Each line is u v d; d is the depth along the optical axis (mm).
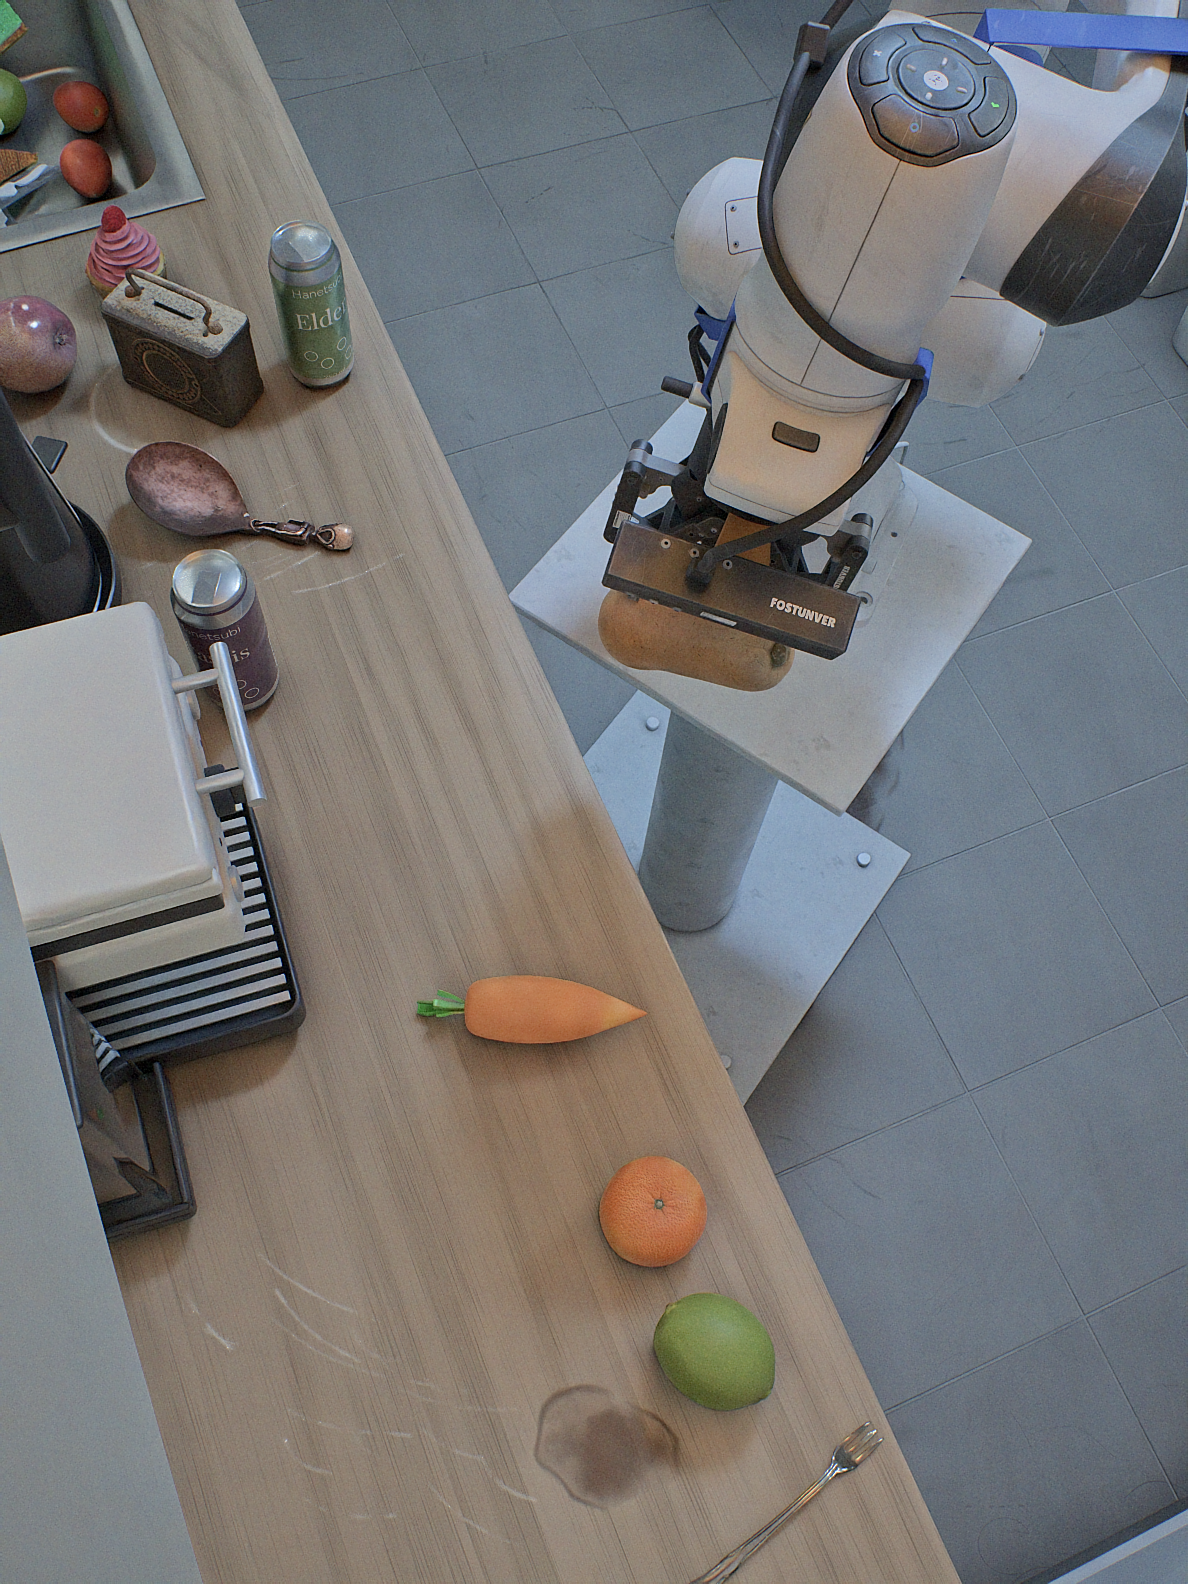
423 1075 876
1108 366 2367
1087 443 2290
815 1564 764
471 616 1026
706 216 910
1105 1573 1465
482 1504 771
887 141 531
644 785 1963
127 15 1308
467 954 913
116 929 665
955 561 1249
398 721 986
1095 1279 1706
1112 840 1971
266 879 881
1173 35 630
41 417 1092
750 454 624
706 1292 826
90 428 1089
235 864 916
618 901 933
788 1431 794
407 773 968
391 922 920
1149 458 2282
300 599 1027
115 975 701
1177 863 1960
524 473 2210
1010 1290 1696
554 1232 838
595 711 2027
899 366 608
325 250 1004
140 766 658
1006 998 1862
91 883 631
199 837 645
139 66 1275
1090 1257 1717
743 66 2670
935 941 1893
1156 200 599
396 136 2541
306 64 2622
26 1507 186
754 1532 770
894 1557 767
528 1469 780
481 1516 768
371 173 2496
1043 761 2023
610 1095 876
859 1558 766
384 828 949
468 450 2228
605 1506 773
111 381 1110
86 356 1121
